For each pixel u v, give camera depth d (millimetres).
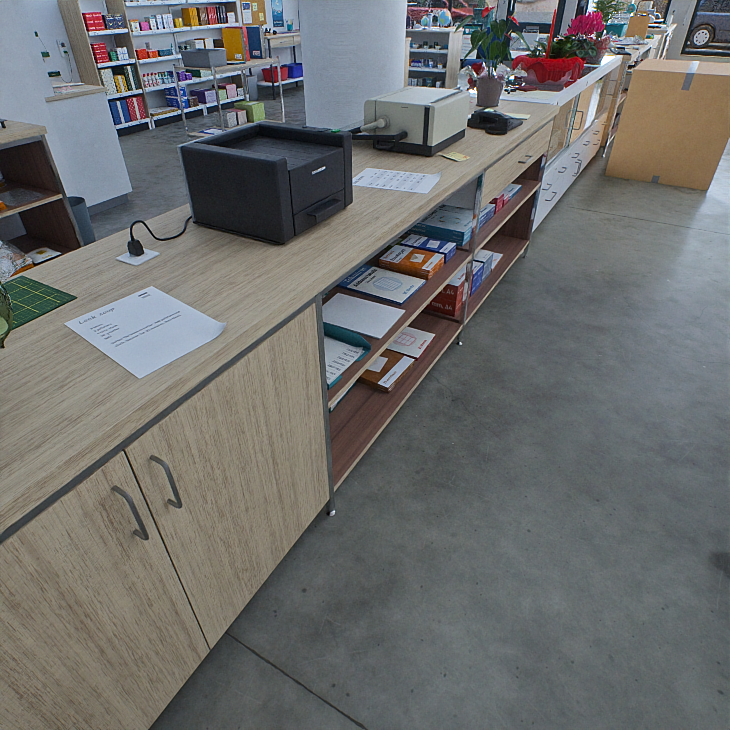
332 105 4252
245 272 1236
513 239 3388
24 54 3232
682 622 1480
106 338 1008
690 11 8859
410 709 1310
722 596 1541
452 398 2295
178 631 1174
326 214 1410
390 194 1684
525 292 3072
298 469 1456
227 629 1479
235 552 1290
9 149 3098
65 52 5804
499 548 1684
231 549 1269
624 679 1360
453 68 8204
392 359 2259
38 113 3412
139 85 6455
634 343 2629
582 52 3844
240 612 1519
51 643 851
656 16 8878
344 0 3782
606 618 1493
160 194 4590
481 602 1537
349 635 1462
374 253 1455
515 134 2341
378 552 1677
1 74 3158
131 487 904
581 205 4263
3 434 795
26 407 846
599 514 1787
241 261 1286
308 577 1608
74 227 3180
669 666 1384
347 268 1317
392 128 2041
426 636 1458
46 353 971
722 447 2036
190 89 7440
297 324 1216
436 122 1961
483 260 2818
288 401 1290
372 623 1490
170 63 7029
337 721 1290
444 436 2103
